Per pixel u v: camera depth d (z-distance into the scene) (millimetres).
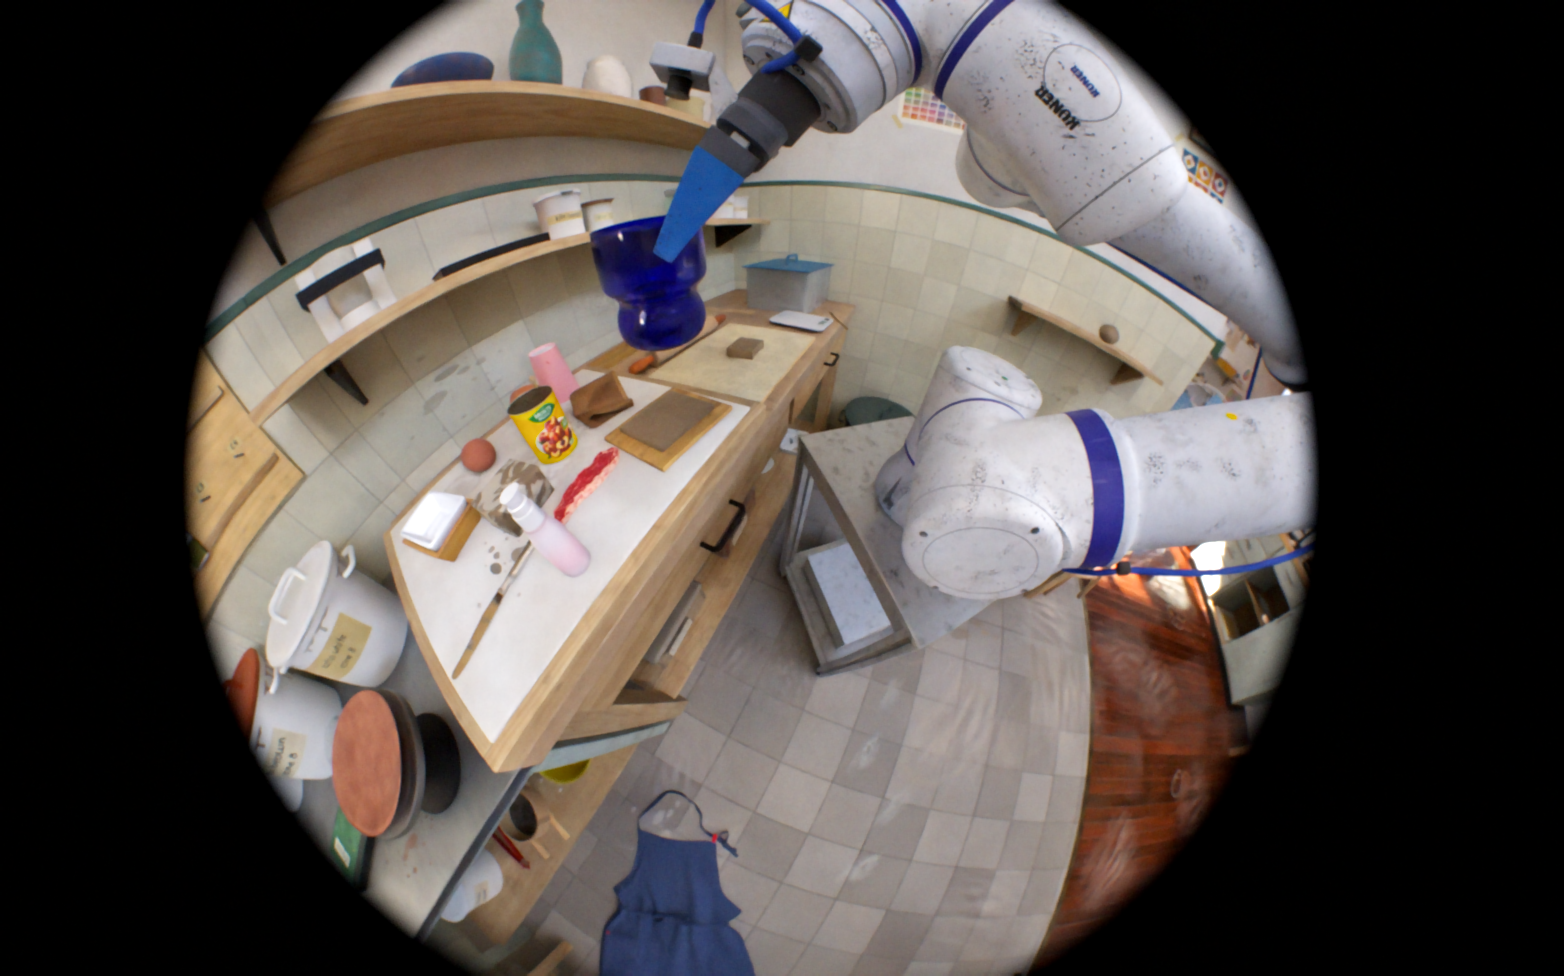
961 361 295
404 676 229
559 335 630
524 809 427
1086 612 885
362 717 112
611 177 506
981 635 935
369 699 128
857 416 1196
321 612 128
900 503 448
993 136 69
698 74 70
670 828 545
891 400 1345
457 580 253
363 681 173
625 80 258
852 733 761
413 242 228
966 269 775
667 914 317
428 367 362
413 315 294
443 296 332
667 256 141
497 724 161
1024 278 671
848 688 870
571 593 259
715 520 486
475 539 296
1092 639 788
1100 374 682
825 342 760
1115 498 121
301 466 161
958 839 428
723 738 768
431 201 213
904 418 679
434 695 227
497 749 146
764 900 374
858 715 802
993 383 262
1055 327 707
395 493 355
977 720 713
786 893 390
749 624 1050
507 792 175
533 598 251
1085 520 141
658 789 635
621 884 375
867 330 1160
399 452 350
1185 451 81
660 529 317
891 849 459
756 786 656
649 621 375
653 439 391
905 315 1029
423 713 200
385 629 233
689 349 702
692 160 88
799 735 770
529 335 553
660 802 604
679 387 527
